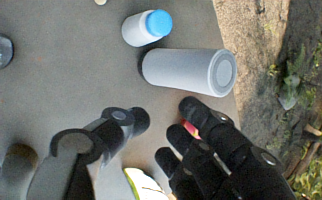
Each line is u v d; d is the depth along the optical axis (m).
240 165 0.067
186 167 0.099
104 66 0.304
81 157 0.055
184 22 0.358
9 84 0.232
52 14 0.240
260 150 0.068
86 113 0.309
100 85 0.309
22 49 0.230
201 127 0.093
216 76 0.195
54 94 0.273
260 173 0.055
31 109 0.259
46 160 0.051
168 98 0.389
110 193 0.379
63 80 0.275
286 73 2.084
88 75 0.294
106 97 0.320
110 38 0.296
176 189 0.099
